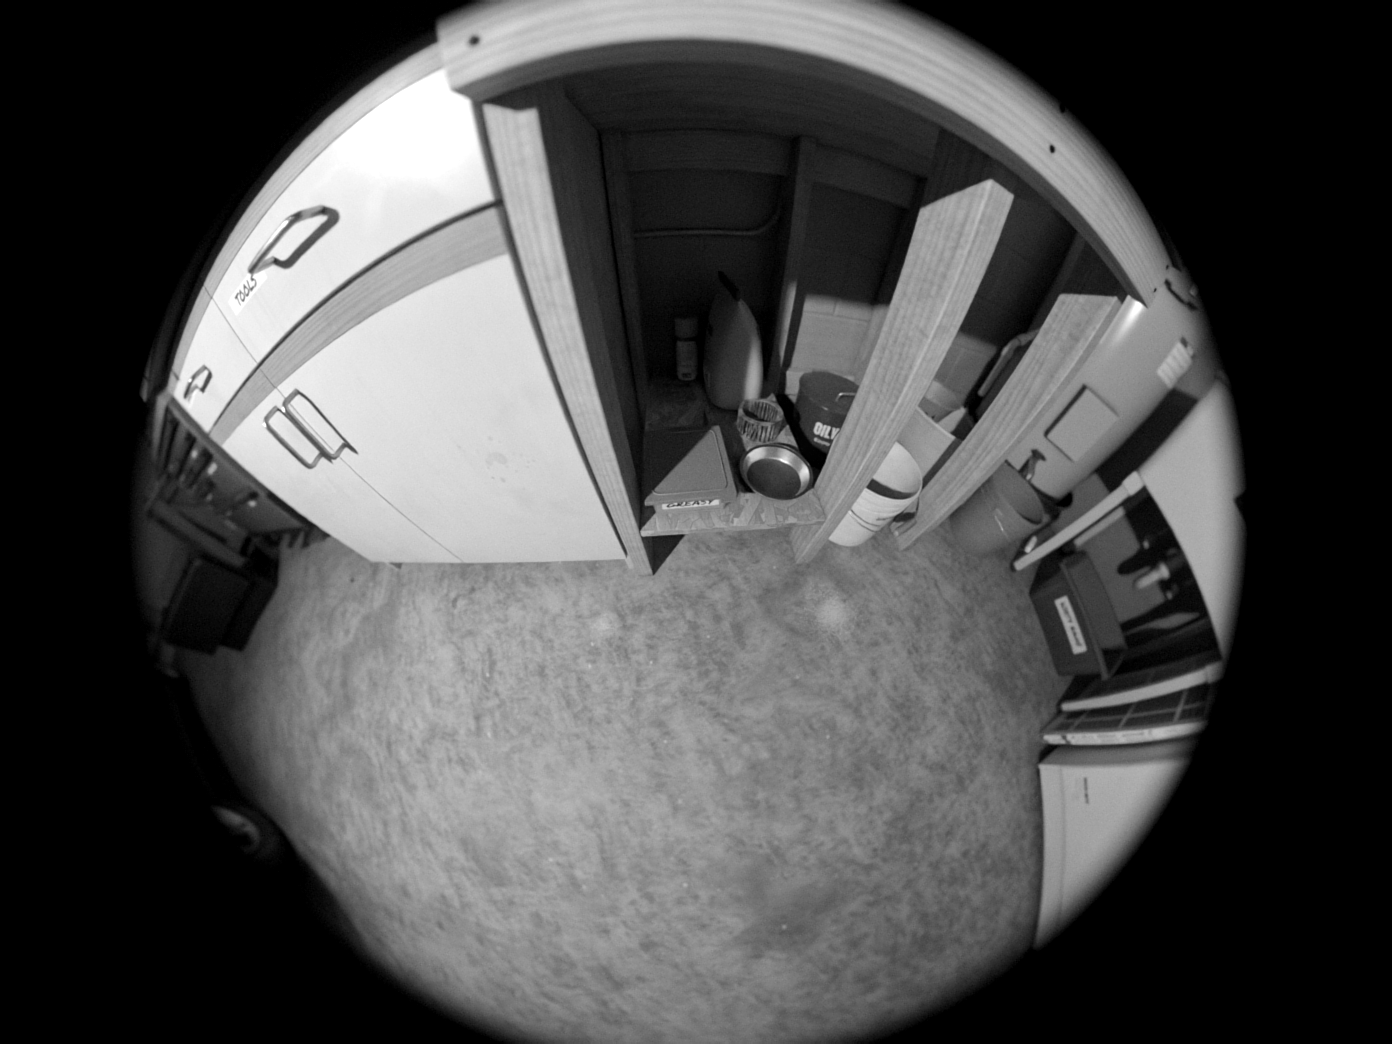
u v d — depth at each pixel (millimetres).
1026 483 551
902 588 644
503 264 152
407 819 302
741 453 620
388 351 180
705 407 716
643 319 701
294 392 157
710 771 451
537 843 340
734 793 422
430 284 145
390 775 358
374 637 565
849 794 392
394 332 167
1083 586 441
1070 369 184
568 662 579
